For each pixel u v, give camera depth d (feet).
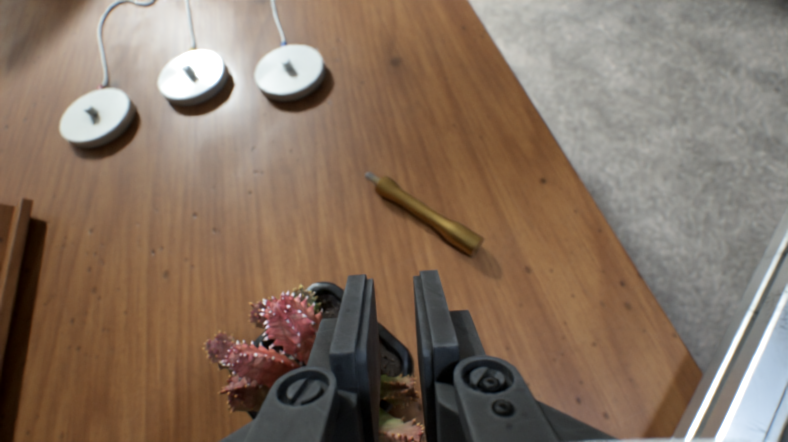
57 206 1.071
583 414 0.725
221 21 1.377
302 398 0.233
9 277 0.920
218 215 1.006
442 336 0.262
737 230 3.725
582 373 0.757
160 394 0.816
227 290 0.909
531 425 0.197
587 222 0.898
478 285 0.856
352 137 1.080
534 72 4.894
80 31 1.433
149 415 0.800
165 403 0.807
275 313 0.378
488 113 1.072
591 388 0.744
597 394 0.738
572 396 0.741
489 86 1.116
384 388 0.545
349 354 0.252
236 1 1.423
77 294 0.942
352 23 1.302
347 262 0.911
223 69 1.209
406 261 0.898
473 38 1.213
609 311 0.804
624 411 0.721
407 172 1.009
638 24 5.098
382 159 1.036
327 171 1.036
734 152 4.108
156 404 0.808
